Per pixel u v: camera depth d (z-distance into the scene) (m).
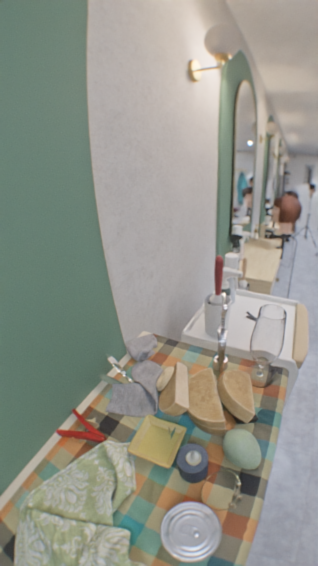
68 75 0.217
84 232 0.371
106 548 0.192
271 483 1.001
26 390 0.306
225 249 1.274
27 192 0.246
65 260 0.347
